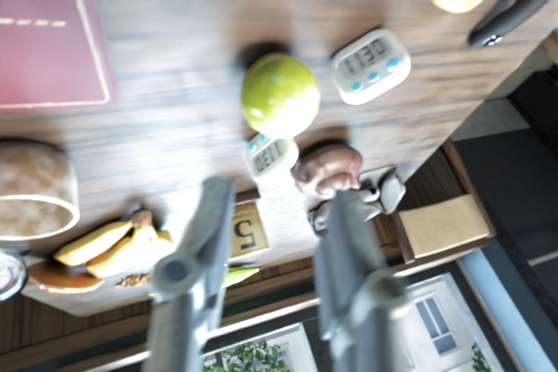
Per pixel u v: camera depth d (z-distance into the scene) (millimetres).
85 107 278
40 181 277
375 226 1220
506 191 1717
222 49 276
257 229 500
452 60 387
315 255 173
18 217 322
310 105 275
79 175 360
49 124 288
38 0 200
